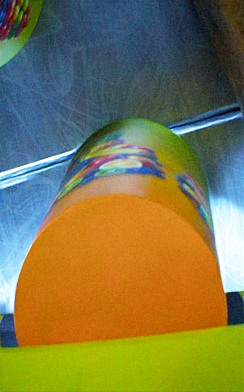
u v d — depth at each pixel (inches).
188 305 5.67
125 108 10.28
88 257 5.66
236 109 10.25
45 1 10.03
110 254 5.64
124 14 9.97
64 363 4.52
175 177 6.97
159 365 4.33
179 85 10.12
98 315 5.77
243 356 4.28
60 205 6.06
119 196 5.52
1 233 10.92
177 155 8.45
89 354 4.65
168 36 9.98
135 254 5.62
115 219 5.57
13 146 10.58
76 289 5.74
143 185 5.97
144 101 10.23
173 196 6.07
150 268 5.63
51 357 4.65
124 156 7.24
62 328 5.83
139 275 5.65
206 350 4.48
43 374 4.36
